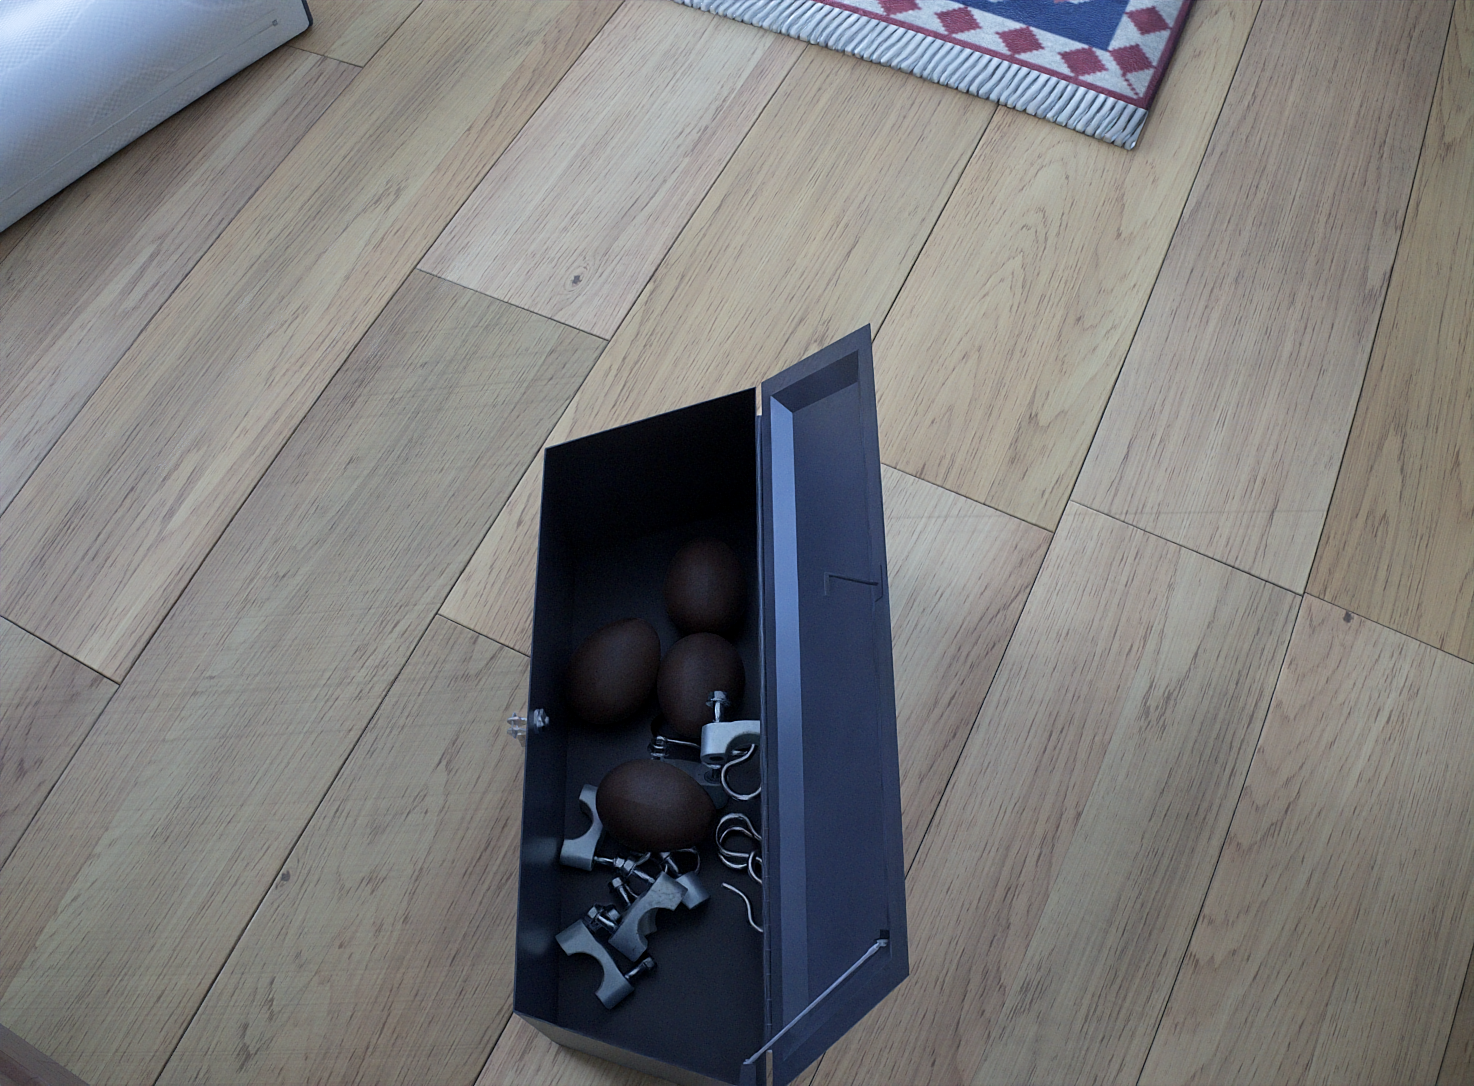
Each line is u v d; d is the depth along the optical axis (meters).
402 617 0.960
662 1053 0.818
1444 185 1.130
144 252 1.128
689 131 1.168
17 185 1.116
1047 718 0.913
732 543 0.979
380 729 0.921
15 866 0.879
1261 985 0.824
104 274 1.118
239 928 0.859
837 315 1.071
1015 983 0.832
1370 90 1.185
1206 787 0.886
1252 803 0.880
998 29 1.212
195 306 1.097
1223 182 1.131
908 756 0.903
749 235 1.111
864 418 0.711
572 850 0.856
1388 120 1.167
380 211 1.137
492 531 0.990
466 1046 0.823
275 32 1.214
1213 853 0.865
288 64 1.230
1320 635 0.934
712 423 0.877
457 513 0.998
